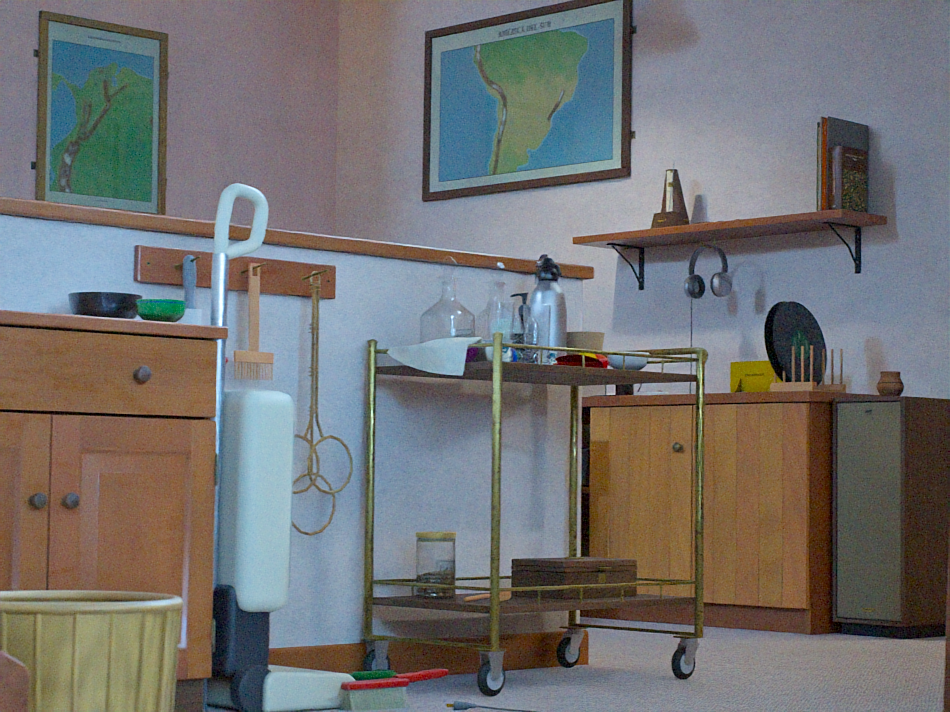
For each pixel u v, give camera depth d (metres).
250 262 4.716
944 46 6.985
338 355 4.914
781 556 6.700
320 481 4.860
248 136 8.919
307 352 4.848
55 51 8.250
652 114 7.915
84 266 4.431
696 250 7.462
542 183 8.283
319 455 4.861
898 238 7.076
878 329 7.115
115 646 2.402
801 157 7.393
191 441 4.116
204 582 4.124
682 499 7.012
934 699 4.658
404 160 8.929
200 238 4.647
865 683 5.017
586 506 7.961
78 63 8.323
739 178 7.591
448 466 5.147
